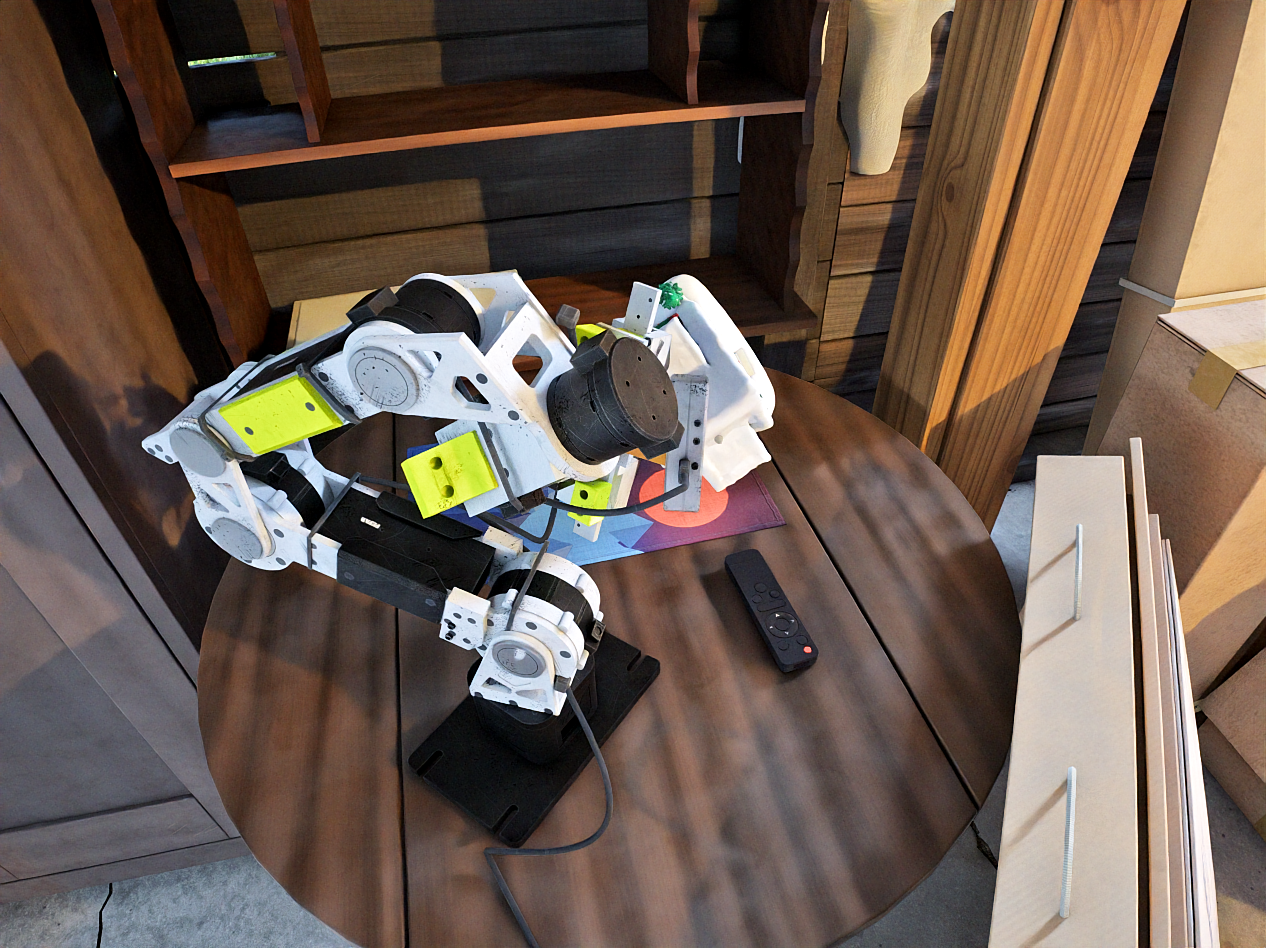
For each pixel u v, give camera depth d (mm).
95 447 775
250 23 1035
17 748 978
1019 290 955
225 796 634
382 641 755
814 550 839
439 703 700
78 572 815
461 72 1148
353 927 554
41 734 972
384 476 945
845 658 731
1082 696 583
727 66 1124
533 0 1109
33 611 843
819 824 609
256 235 1223
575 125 934
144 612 880
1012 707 688
